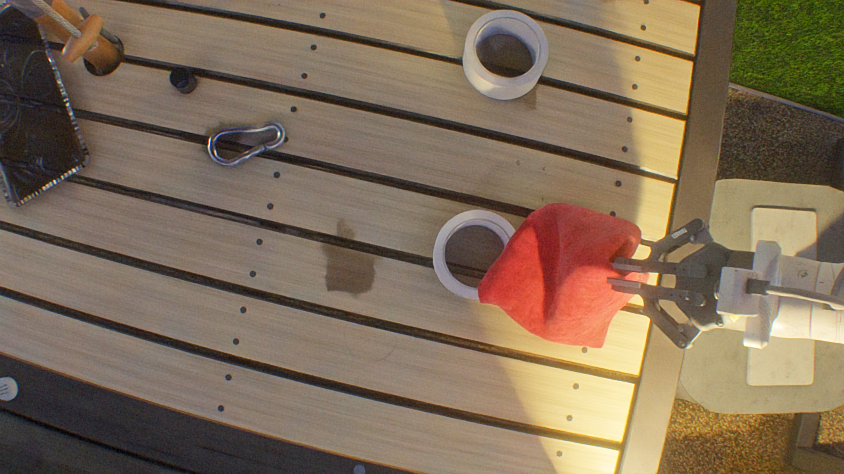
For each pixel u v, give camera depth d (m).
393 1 0.861
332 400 0.806
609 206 0.836
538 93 0.850
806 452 1.438
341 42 0.853
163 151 0.835
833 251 1.289
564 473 0.801
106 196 0.828
